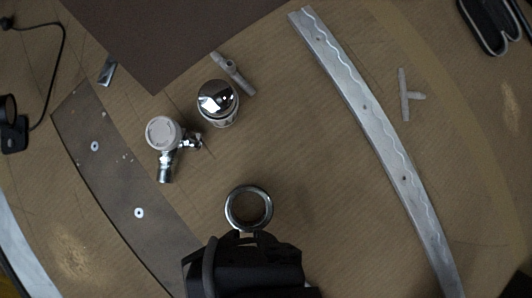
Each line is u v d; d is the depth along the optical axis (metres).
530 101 0.364
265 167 0.319
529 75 0.370
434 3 0.359
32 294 0.277
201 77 0.322
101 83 0.309
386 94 0.336
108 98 0.313
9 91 0.301
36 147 0.299
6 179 0.289
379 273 0.317
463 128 0.342
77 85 0.311
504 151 0.347
